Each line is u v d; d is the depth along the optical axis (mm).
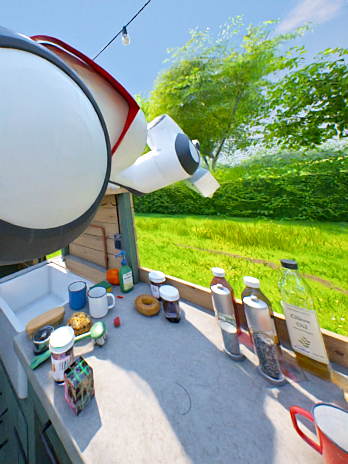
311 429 437
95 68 180
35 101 61
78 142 71
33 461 704
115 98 191
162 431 442
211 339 649
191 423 451
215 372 550
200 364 572
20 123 57
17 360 787
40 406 647
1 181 55
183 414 467
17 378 788
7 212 58
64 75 80
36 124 60
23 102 59
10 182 56
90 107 87
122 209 1032
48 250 75
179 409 476
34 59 70
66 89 74
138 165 441
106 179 97
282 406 475
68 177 68
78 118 73
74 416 482
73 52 166
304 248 4375
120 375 558
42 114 61
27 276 1299
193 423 451
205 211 8625
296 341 554
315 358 533
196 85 10783
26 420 760
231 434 432
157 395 505
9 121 55
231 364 569
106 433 447
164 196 9931
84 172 74
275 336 592
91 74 174
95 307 780
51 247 75
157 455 410
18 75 61
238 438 426
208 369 558
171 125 439
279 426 442
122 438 437
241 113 10447
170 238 5503
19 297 1254
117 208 1106
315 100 8875
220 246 4711
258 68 10008
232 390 508
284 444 416
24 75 62
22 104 58
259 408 472
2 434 958
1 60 60
